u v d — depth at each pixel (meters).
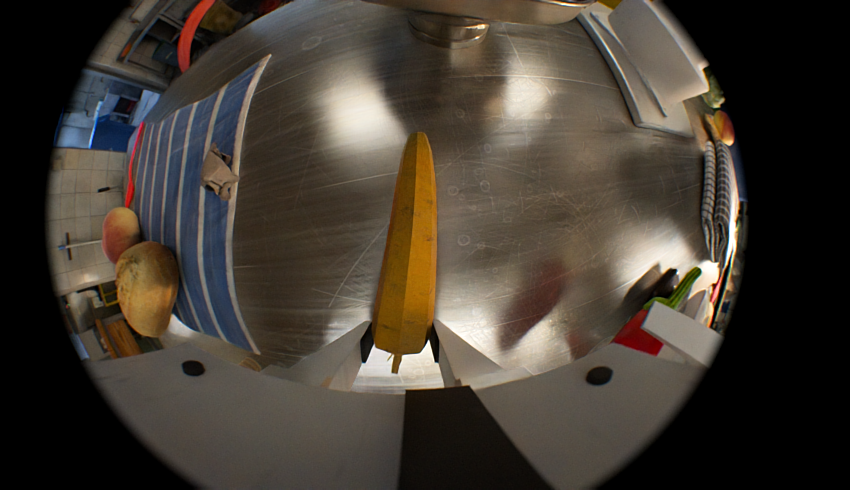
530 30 0.099
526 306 0.115
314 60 0.120
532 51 0.102
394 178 0.120
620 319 0.105
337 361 0.064
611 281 0.106
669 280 0.086
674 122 0.069
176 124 0.138
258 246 0.133
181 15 0.445
